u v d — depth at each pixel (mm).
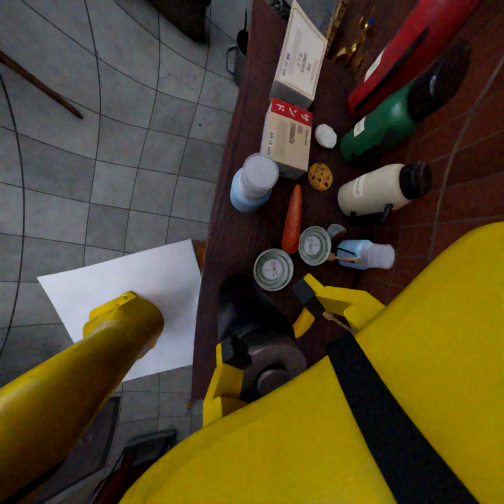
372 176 279
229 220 325
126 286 371
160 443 1110
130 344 256
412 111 226
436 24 240
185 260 408
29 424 155
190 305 422
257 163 202
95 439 978
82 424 166
